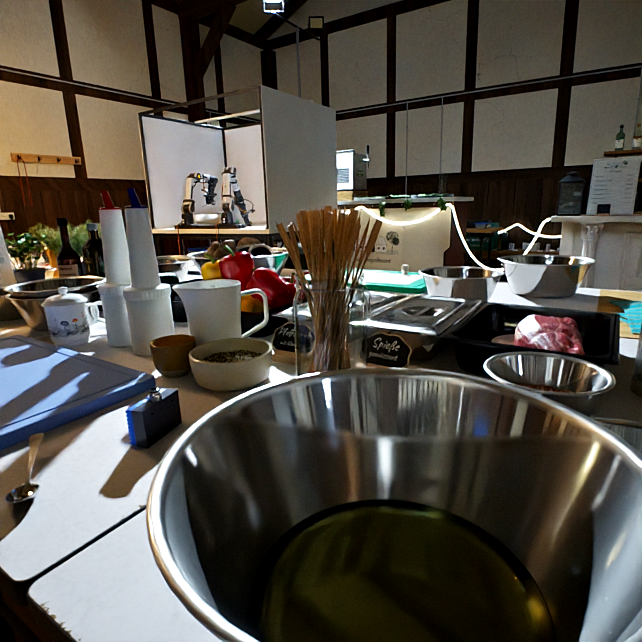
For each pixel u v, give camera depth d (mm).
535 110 5212
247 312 968
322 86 6658
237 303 824
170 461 282
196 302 787
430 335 767
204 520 296
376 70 6151
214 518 310
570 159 5134
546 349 714
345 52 6336
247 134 4149
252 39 6741
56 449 547
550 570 310
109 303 935
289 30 6744
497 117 5455
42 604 326
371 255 3912
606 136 4892
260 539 354
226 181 3274
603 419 446
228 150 4315
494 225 5362
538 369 649
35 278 1577
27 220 4438
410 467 417
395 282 1551
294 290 1075
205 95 6128
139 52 5228
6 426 571
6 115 4168
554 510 322
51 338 965
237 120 6686
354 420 424
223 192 3289
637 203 4498
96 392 672
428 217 3550
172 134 3799
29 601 332
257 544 349
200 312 792
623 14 4559
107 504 440
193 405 662
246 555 333
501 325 975
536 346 738
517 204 5564
